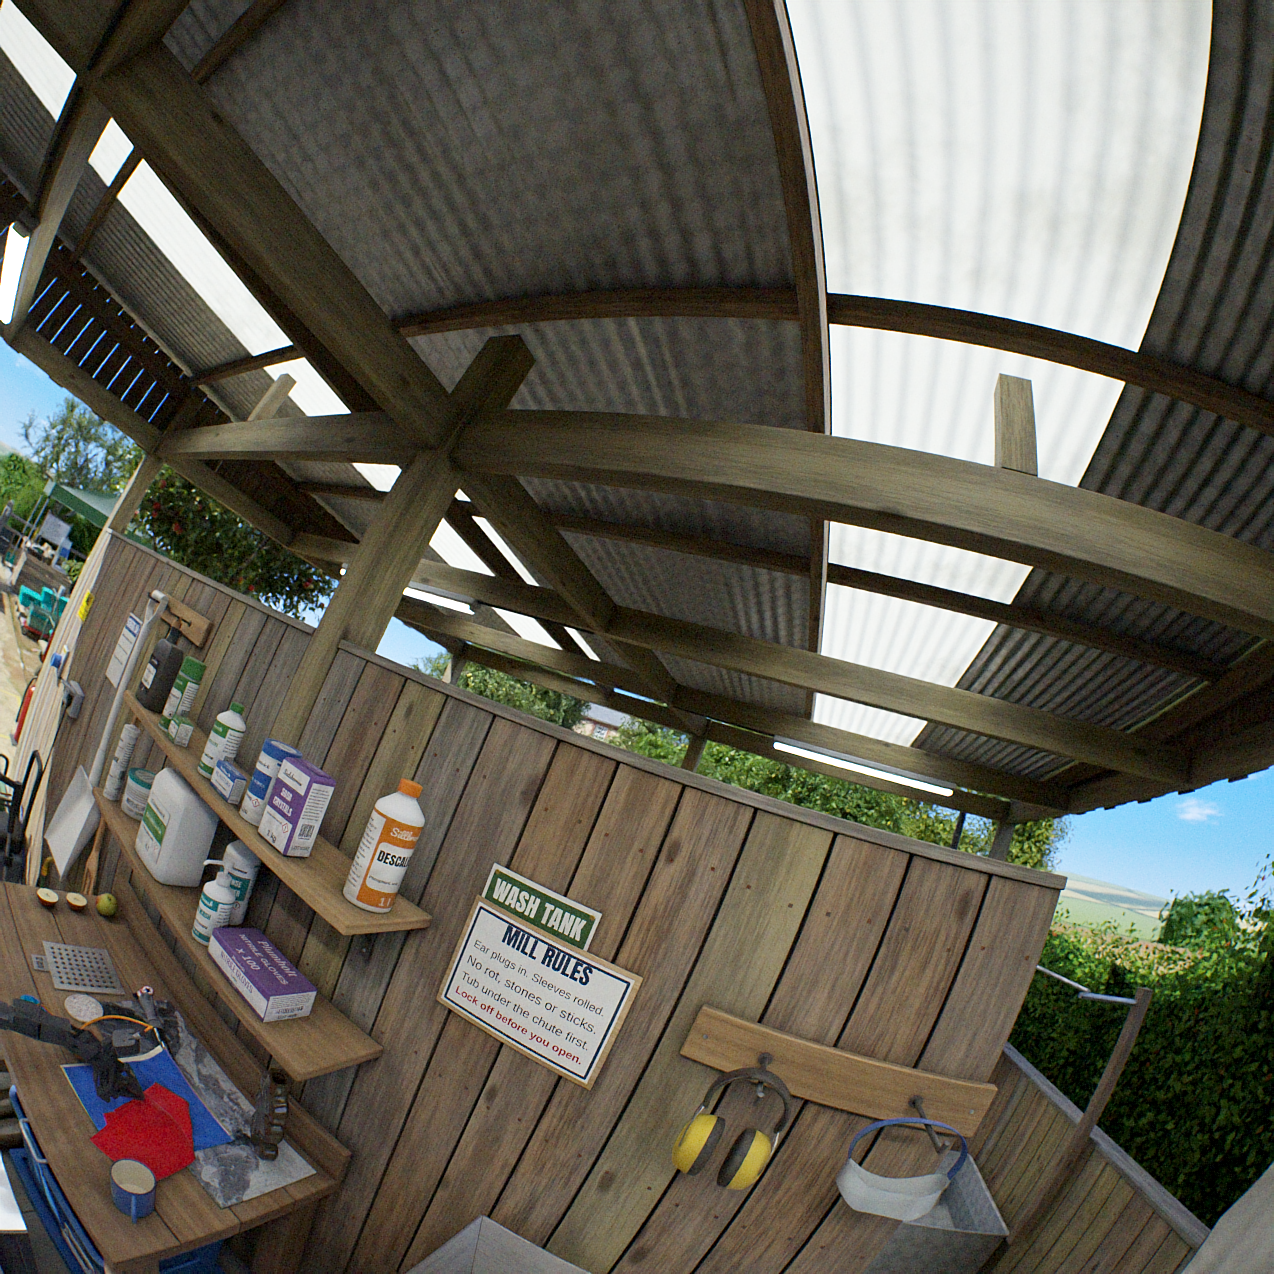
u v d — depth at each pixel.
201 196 0.611
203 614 1.505
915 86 0.568
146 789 1.117
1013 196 0.675
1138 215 0.528
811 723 3.286
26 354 1.605
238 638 1.373
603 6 0.613
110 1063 0.472
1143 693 1.823
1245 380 0.620
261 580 4.583
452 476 1.402
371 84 0.852
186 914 0.853
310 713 1.158
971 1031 0.537
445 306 1.617
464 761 0.975
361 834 0.986
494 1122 0.680
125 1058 0.620
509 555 3.509
